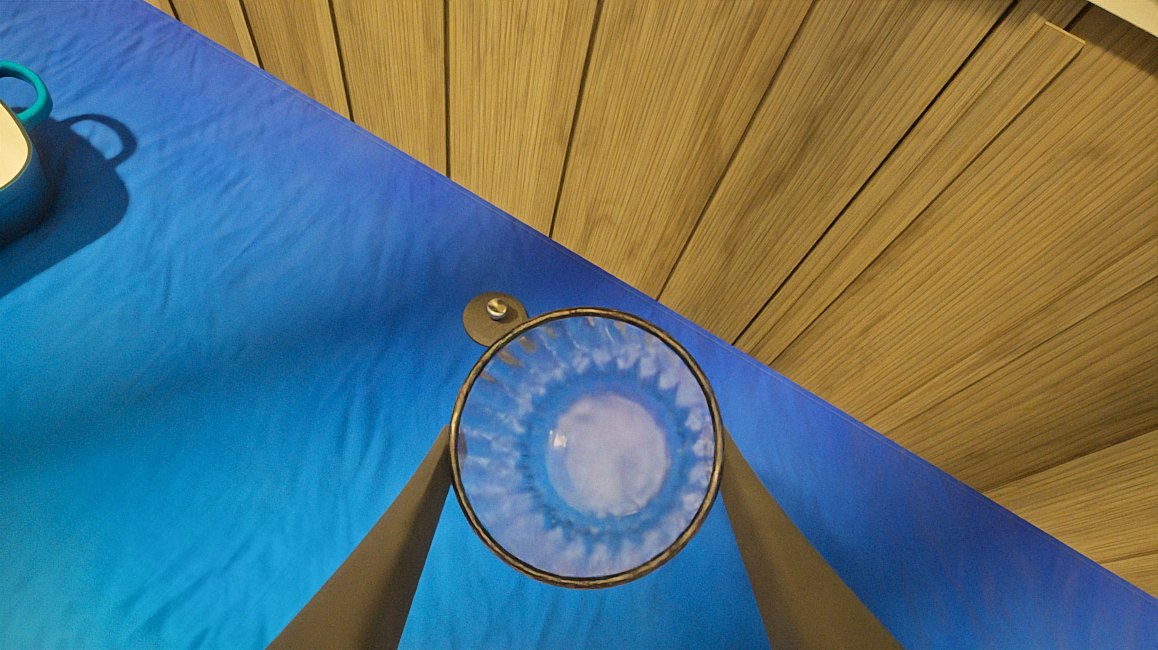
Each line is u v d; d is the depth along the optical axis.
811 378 1.133
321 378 0.563
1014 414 0.943
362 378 0.571
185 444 0.511
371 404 0.560
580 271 0.682
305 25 1.130
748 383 0.650
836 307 0.973
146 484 0.489
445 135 1.149
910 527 0.601
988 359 0.884
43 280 0.557
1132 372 0.785
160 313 0.564
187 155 0.659
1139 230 0.657
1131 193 0.635
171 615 0.448
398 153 0.718
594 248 1.181
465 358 0.601
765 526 0.114
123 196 0.618
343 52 1.132
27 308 0.541
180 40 0.744
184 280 0.585
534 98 0.976
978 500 0.632
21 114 0.557
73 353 0.530
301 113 0.721
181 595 0.456
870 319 0.955
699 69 0.792
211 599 0.458
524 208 1.201
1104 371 0.806
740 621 0.525
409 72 1.080
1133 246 0.672
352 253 0.637
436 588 0.493
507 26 0.898
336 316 0.597
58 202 0.601
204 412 0.527
